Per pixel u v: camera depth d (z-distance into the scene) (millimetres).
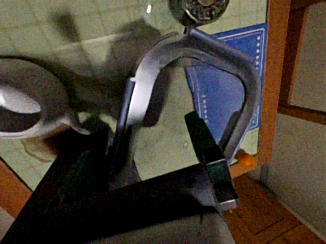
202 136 91
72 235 69
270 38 381
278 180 1702
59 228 74
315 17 951
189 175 68
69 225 73
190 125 105
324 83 1019
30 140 299
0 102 254
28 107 272
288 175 1550
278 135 1502
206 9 253
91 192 117
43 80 223
